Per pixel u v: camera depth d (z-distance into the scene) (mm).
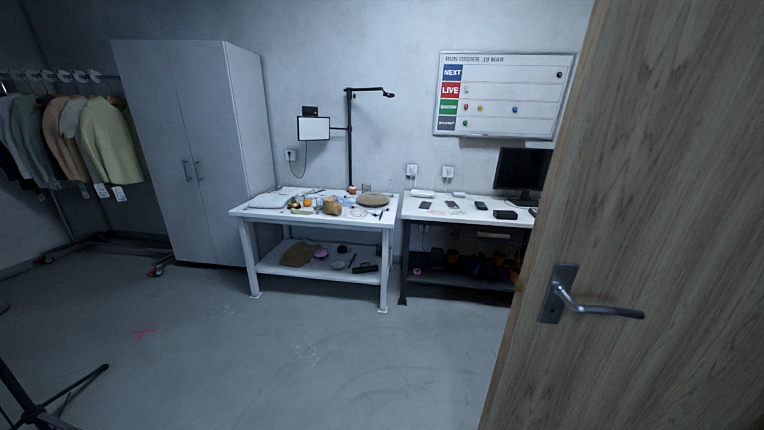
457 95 1848
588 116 395
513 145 1936
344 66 1877
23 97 1756
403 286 1833
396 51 1804
